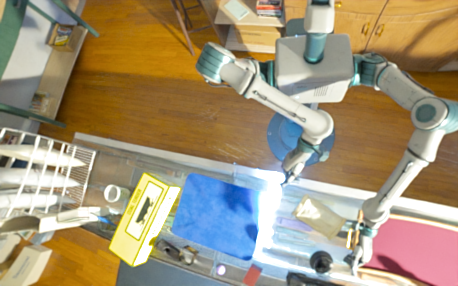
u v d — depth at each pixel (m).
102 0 3.012
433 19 1.359
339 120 1.986
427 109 0.595
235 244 1.060
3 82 2.450
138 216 1.076
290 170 0.764
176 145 2.289
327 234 0.865
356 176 1.868
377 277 1.042
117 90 2.594
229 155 2.145
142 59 2.600
